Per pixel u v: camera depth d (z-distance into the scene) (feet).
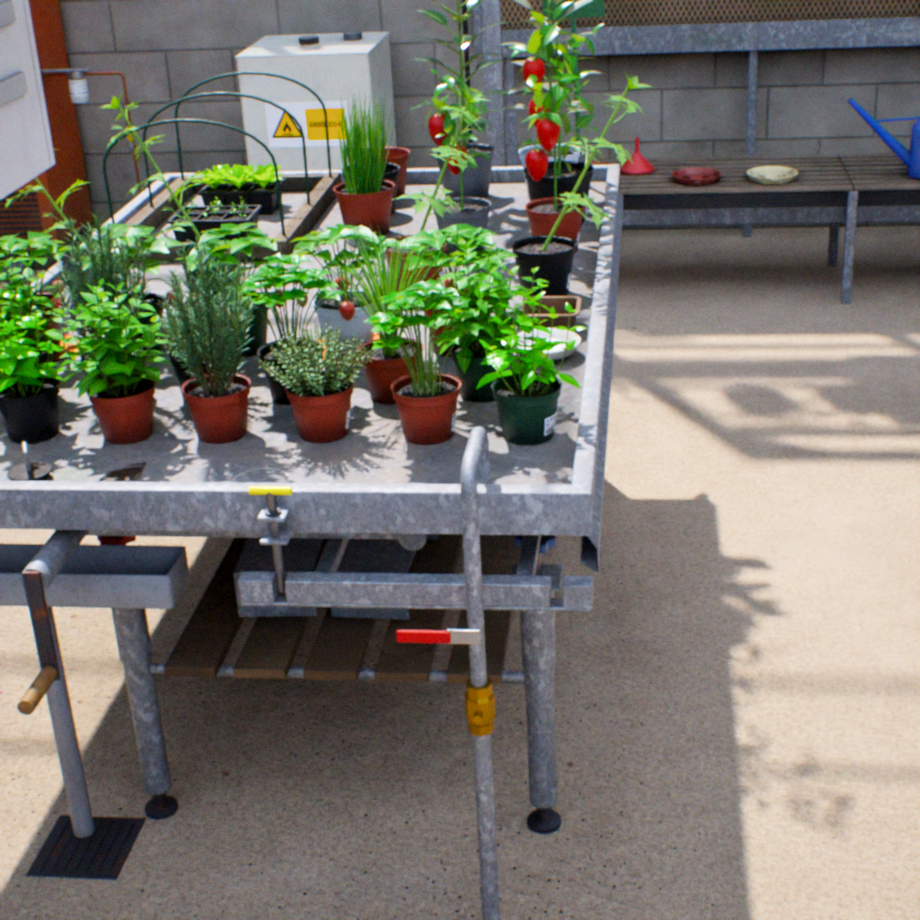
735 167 16.660
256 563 8.519
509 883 7.967
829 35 17.467
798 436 13.074
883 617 10.248
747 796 8.540
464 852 8.215
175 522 7.011
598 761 8.912
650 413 13.704
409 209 11.716
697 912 7.694
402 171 11.934
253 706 9.630
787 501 11.932
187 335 7.463
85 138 19.554
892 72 18.000
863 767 8.734
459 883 7.986
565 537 11.555
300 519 6.924
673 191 15.865
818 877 7.891
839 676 9.614
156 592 7.428
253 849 8.327
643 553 11.256
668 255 18.141
